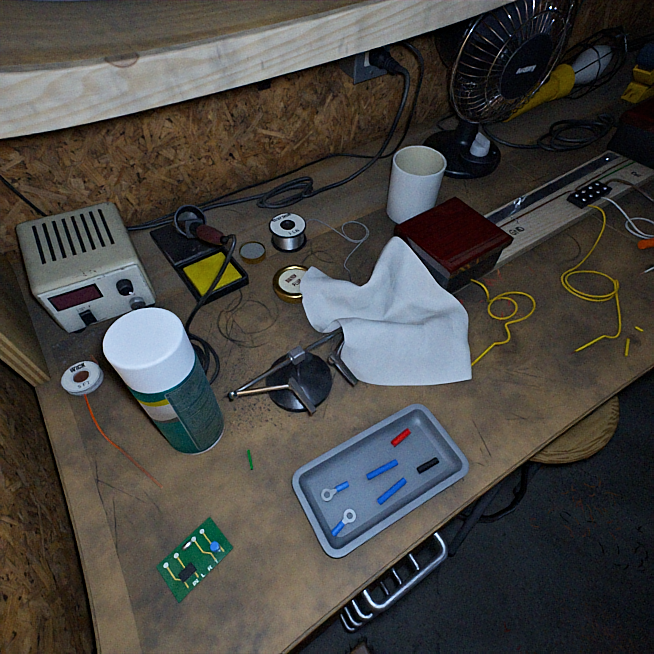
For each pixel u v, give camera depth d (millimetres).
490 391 530
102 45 338
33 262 522
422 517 442
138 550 422
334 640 1119
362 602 1166
